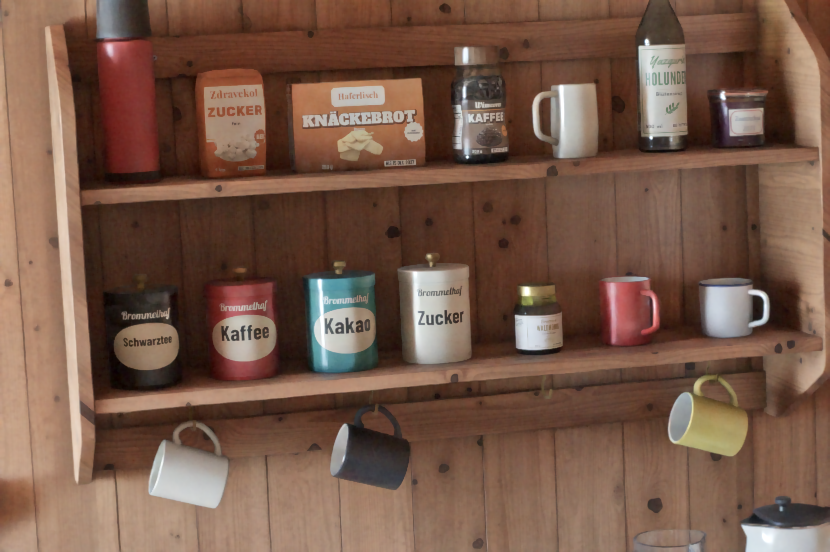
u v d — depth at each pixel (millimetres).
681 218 2926
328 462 2826
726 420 2794
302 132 2638
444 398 2854
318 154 2645
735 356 2737
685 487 2973
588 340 2837
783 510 2714
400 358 2747
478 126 2680
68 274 2527
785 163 2850
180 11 2704
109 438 2727
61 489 2731
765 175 2922
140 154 2565
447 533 2884
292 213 2774
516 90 2838
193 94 2721
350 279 2628
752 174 2947
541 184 2863
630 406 2921
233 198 2750
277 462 2807
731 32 2899
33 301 2694
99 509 2748
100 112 2691
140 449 2740
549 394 2744
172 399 2541
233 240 2757
